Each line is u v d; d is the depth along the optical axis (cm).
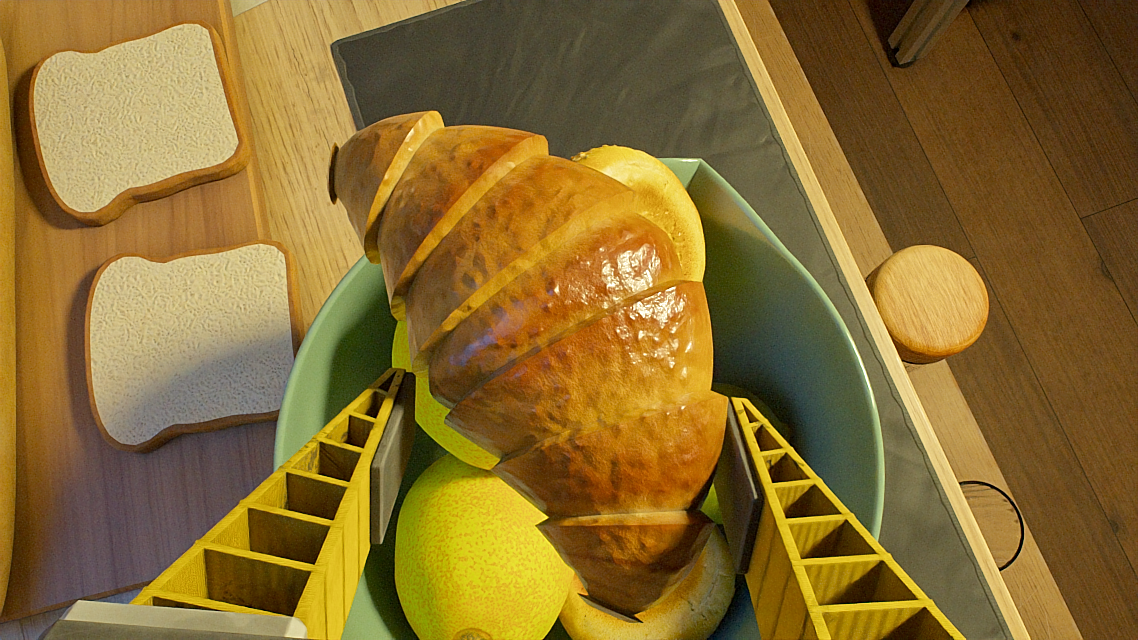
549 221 14.5
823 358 31.8
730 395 33.8
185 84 43.9
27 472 40.4
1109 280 122.7
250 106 47.0
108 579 39.2
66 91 43.8
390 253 15.4
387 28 48.1
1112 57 131.3
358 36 47.9
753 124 46.7
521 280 14.4
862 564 12.3
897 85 130.1
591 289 14.3
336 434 14.3
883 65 130.9
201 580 11.3
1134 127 128.5
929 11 117.1
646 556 14.2
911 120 128.7
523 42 47.9
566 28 48.0
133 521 39.8
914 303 59.4
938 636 11.2
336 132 46.6
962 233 124.4
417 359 15.1
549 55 47.6
